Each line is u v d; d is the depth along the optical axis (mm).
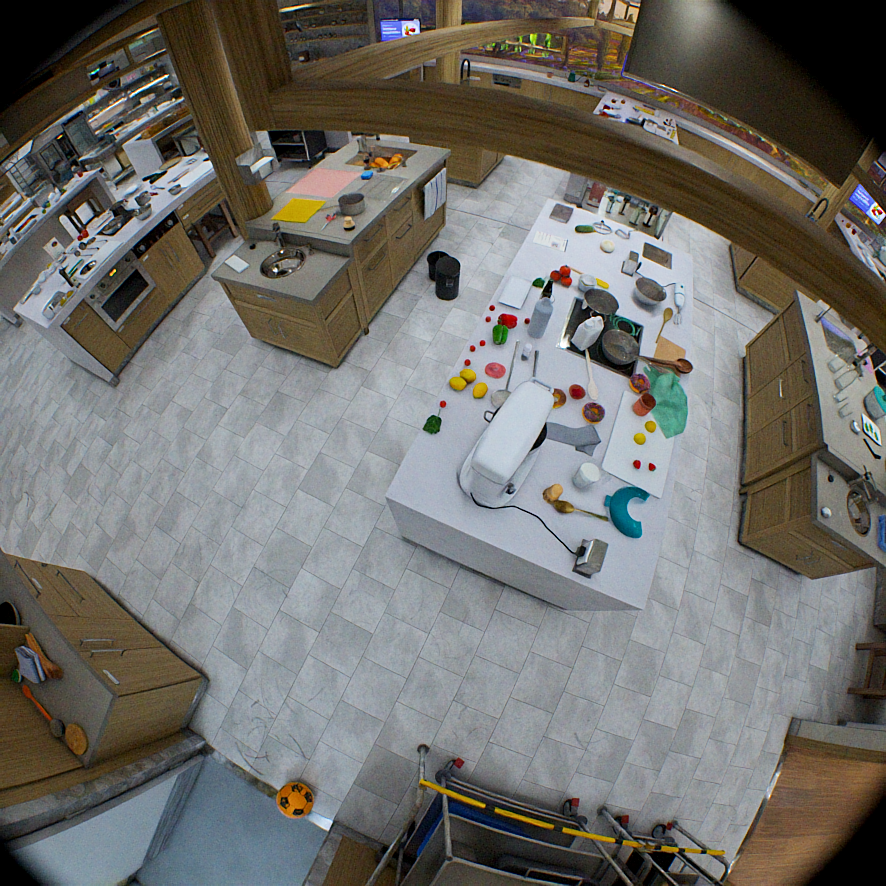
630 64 482
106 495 2411
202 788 1689
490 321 1719
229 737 1832
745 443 2450
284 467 2466
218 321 2997
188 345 2911
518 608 2116
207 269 3301
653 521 1361
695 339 2864
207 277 3249
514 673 1980
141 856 1188
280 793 1584
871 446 1490
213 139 1570
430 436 1509
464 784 1602
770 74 309
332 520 2330
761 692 1798
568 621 2077
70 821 714
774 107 372
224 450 2523
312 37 4140
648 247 1990
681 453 2457
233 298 2344
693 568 2154
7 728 796
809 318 1875
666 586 2122
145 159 3781
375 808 1694
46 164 3833
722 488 2351
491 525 1374
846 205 2775
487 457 1091
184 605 2127
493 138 208
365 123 228
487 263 3171
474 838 1222
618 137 169
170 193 2409
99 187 3486
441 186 2659
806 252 155
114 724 1170
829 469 1546
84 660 1188
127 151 3654
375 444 2515
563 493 1412
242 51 176
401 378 2704
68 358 2984
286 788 1610
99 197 3709
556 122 179
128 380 2807
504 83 4021
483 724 1877
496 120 194
